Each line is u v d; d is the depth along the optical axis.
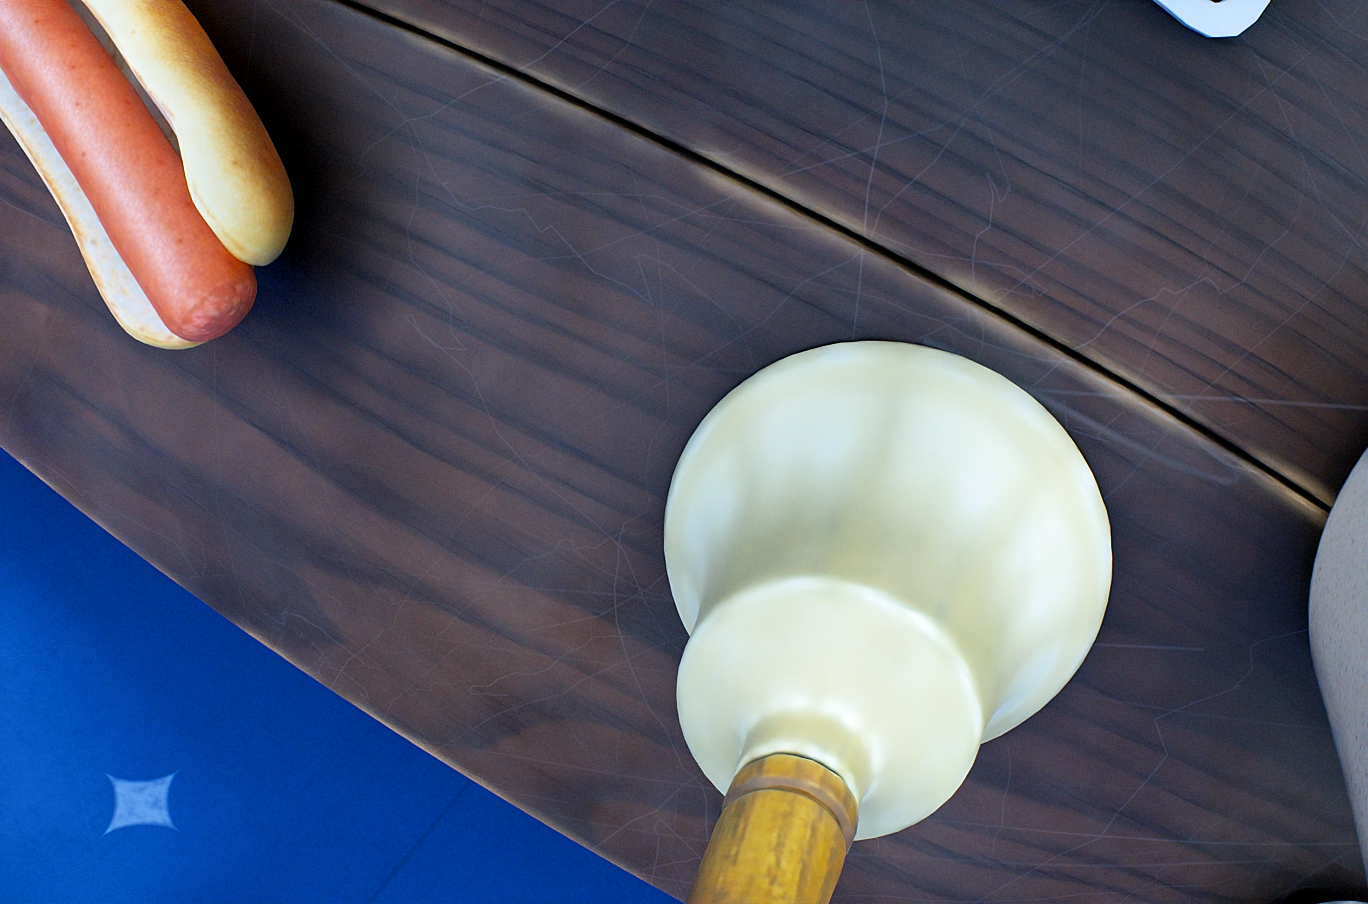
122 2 0.178
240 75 0.205
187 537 0.256
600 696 0.227
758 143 0.176
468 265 0.202
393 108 0.196
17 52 0.180
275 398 0.230
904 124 0.167
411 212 0.203
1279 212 0.149
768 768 0.127
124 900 0.237
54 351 0.253
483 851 0.301
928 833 0.211
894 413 0.170
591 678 0.226
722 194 0.181
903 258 0.180
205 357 0.234
